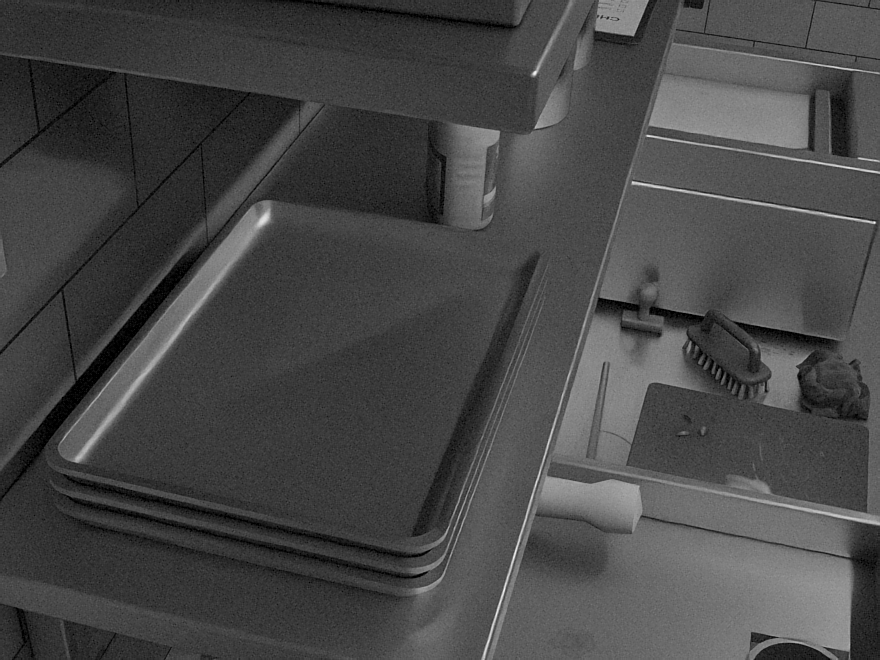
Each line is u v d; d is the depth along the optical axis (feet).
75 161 2.335
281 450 2.255
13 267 2.186
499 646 2.777
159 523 2.143
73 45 1.494
